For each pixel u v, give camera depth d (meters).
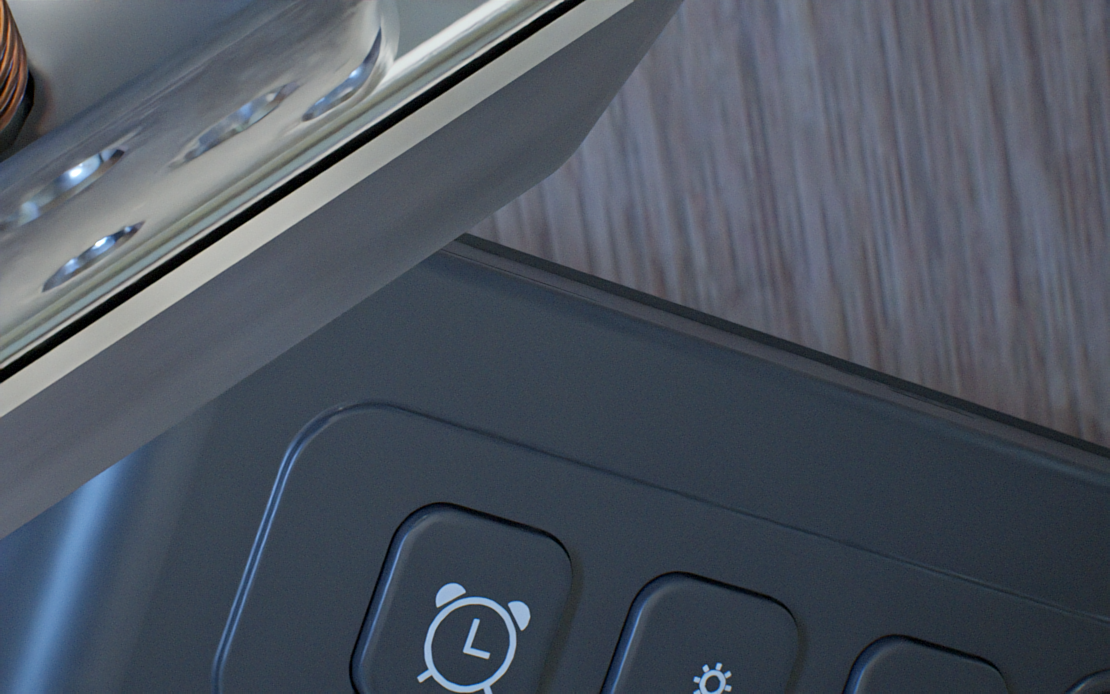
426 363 0.187
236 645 0.184
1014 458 0.203
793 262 0.274
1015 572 0.204
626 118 0.266
